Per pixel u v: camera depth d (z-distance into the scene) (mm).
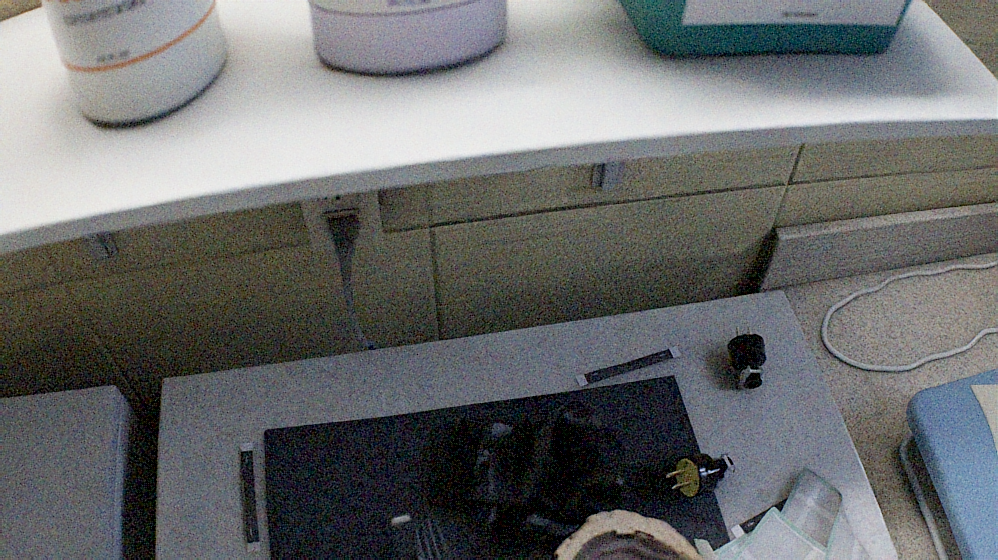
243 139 383
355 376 765
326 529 659
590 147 383
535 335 797
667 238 879
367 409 742
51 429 716
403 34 392
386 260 825
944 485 682
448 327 936
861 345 907
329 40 402
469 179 756
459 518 668
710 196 836
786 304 822
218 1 478
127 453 753
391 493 682
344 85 410
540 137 381
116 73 363
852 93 414
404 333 930
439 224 797
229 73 422
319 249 728
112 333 831
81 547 636
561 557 579
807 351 782
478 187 766
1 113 413
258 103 402
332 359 778
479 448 664
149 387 924
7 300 751
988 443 704
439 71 417
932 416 728
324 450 709
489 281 883
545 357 780
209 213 369
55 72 437
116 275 761
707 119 392
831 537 633
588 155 387
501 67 419
